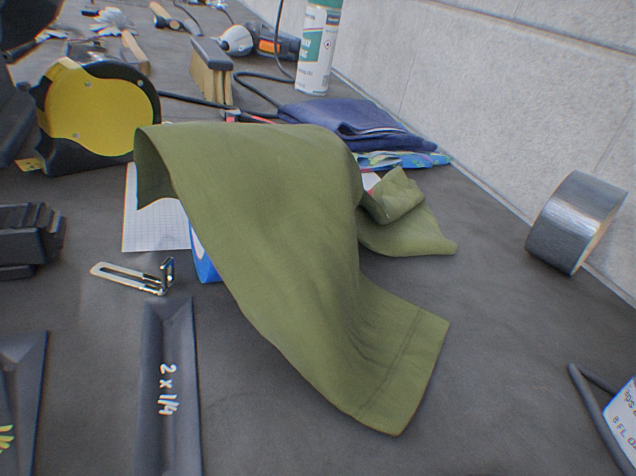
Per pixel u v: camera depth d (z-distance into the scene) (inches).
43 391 8.68
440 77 26.43
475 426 9.86
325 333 9.61
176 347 10.10
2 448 7.49
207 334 10.77
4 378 8.62
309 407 9.52
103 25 37.87
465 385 10.85
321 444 8.83
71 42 30.36
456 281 14.70
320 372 9.39
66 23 38.28
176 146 9.79
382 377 10.35
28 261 10.85
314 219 10.53
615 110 16.40
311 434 8.98
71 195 14.92
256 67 36.25
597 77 17.01
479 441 9.54
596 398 11.24
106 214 14.34
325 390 9.36
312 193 10.58
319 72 30.88
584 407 10.91
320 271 10.03
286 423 9.09
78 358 9.49
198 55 28.28
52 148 15.22
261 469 8.17
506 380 11.24
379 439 9.16
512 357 12.02
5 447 7.50
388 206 16.39
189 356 9.95
